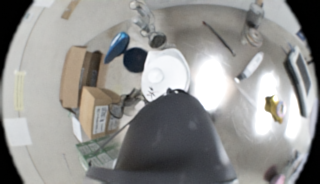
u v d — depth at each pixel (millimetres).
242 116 150
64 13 268
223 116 169
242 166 135
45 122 355
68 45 444
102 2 518
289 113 76
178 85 152
